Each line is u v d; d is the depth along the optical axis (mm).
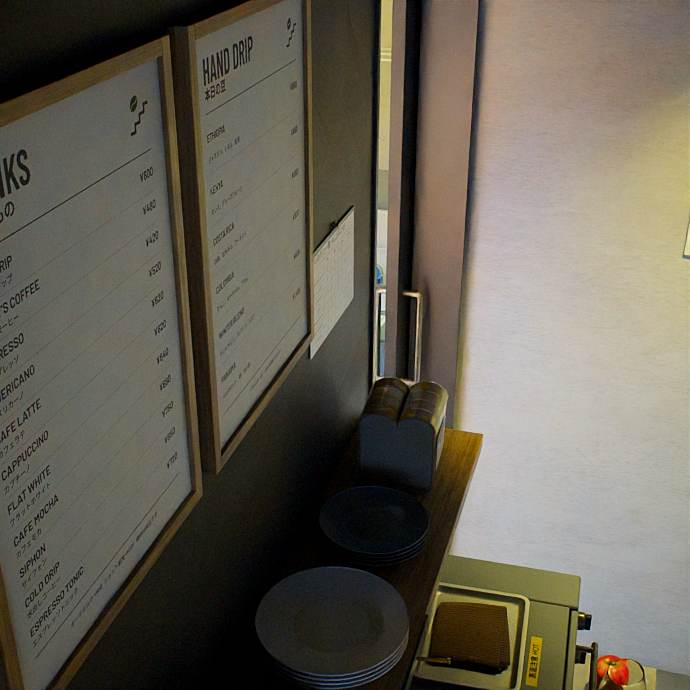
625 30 2249
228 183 982
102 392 792
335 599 1290
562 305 2581
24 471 698
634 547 2844
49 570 749
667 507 2757
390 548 1370
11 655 703
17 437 684
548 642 1534
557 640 1538
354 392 1658
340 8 1304
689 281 2461
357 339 1630
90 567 812
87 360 762
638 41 2251
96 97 723
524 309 2615
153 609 982
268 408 1239
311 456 1458
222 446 1063
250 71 997
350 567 1383
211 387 996
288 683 1080
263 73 1032
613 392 2649
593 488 2795
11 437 677
